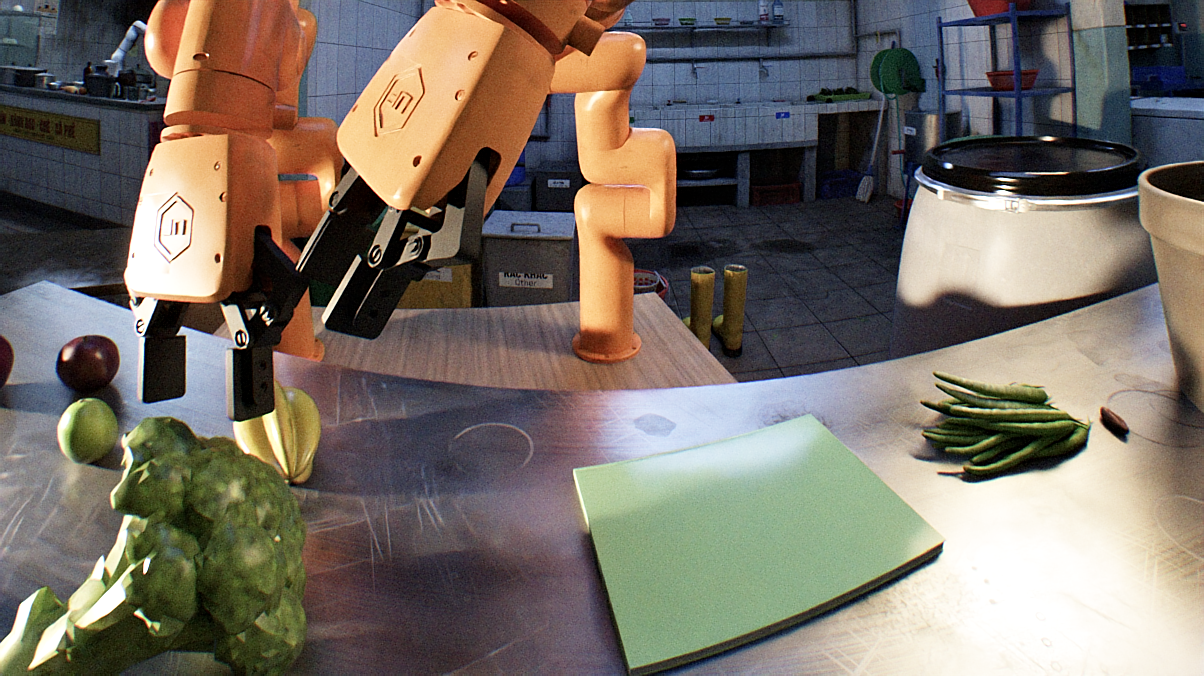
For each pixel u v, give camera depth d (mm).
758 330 1815
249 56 288
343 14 2369
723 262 2629
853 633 160
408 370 671
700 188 4284
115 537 178
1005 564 175
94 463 226
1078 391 303
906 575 188
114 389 311
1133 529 165
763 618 173
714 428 371
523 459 334
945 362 409
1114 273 473
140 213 232
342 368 443
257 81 291
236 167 243
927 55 3286
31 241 1109
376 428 354
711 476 299
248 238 230
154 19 319
